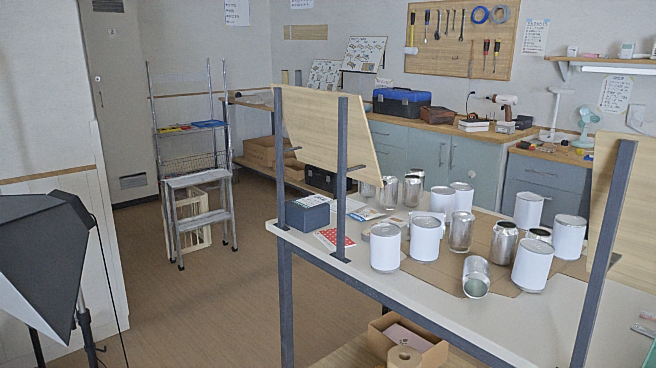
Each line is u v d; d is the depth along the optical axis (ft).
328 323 7.292
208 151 14.856
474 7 9.633
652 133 7.763
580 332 2.481
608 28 7.923
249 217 11.548
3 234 3.087
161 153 13.820
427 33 10.655
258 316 7.458
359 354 5.827
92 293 6.586
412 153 9.799
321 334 7.020
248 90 15.393
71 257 3.741
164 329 7.106
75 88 5.785
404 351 4.695
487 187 8.591
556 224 4.001
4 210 3.404
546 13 8.640
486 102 9.969
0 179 5.471
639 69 7.284
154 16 12.696
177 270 8.901
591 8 8.054
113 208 11.916
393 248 3.686
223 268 8.994
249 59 15.137
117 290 6.838
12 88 5.330
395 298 3.522
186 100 13.955
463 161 8.869
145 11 12.500
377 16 11.771
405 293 3.473
